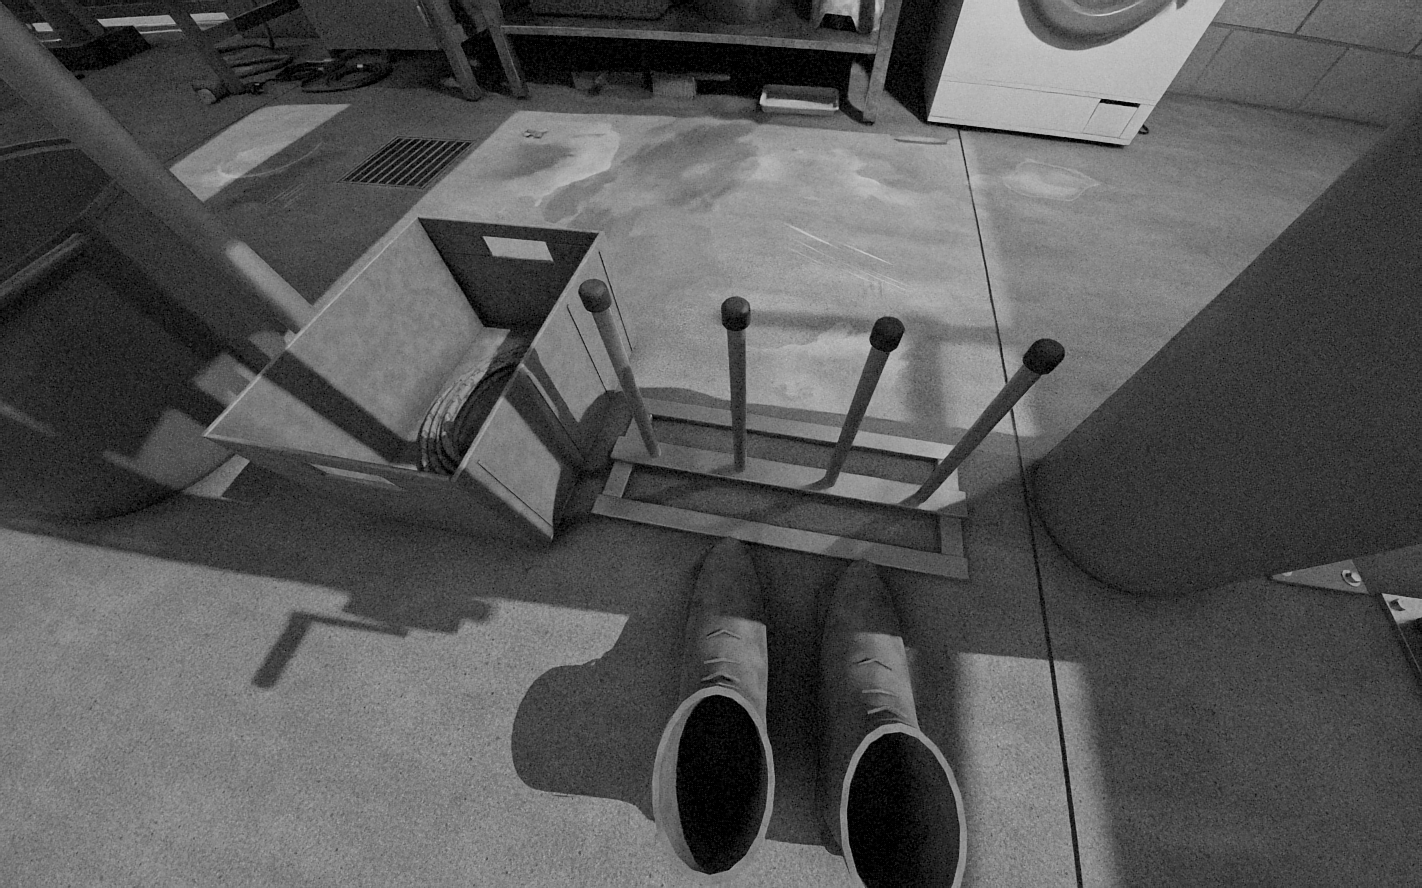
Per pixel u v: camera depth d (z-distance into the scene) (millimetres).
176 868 379
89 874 370
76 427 460
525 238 597
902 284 854
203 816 402
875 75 1131
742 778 412
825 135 1203
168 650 485
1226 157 1194
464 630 508
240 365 612
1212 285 871
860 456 642
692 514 578
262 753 434
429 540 567
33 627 491
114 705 451
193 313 544
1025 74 1094
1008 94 1138
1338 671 483
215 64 1339
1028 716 465
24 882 362
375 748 442
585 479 618
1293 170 1168
